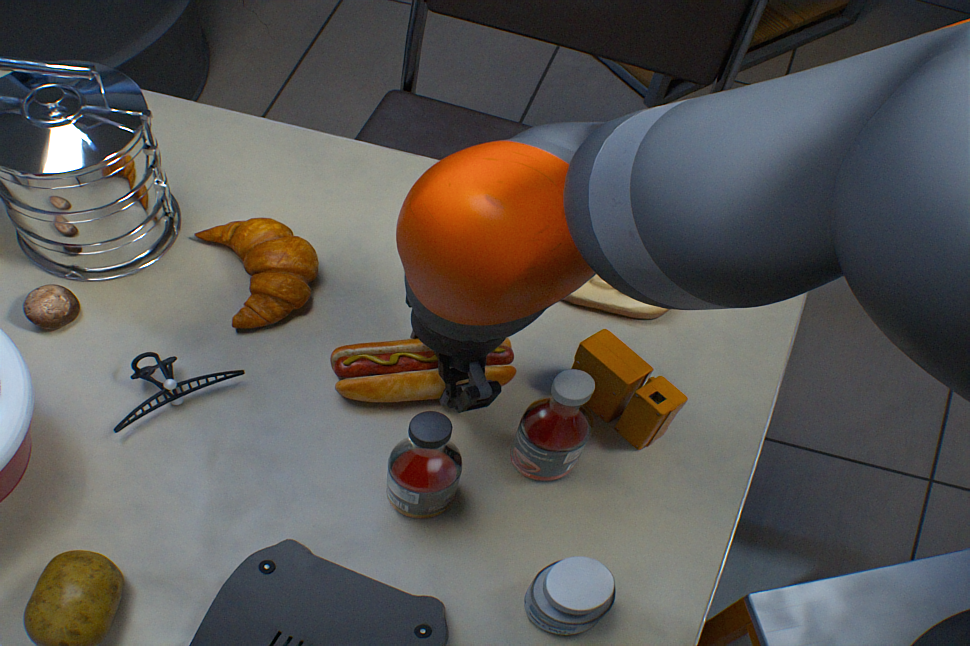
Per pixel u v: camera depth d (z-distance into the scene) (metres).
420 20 1.559
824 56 2.367
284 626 0.954
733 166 0.602
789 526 1.852
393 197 1.231
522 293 0.796
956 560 1.056
